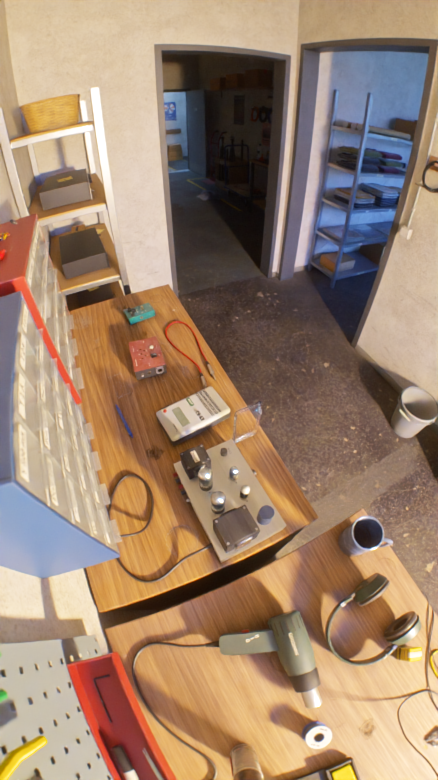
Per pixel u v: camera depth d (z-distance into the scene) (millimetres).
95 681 278
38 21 1014
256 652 442
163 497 740
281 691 401
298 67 1770
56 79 1322
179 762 282
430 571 1185
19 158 1236
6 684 161
